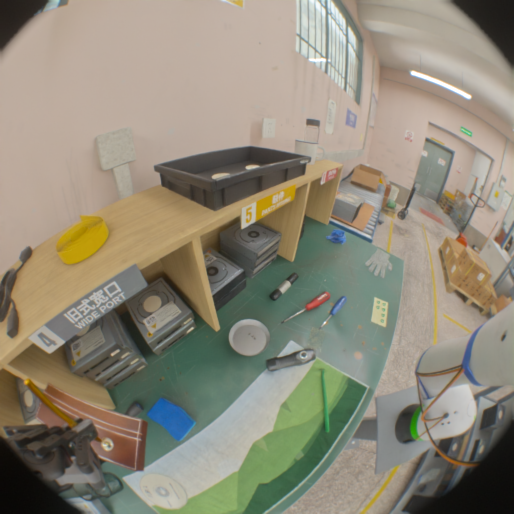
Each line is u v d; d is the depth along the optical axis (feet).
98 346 0.797
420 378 0.731
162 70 0.955
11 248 0.552
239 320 1.651
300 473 0.512
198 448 0.690
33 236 0.736
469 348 0.297
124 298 0.654
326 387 1.104
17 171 0.447
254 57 1.461
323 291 1.934
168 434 0.743
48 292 0.454
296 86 2.275
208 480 0.460
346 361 1.272
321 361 1.300
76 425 0.172
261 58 1.529
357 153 7.040
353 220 3.499
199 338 1.475
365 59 4.000
